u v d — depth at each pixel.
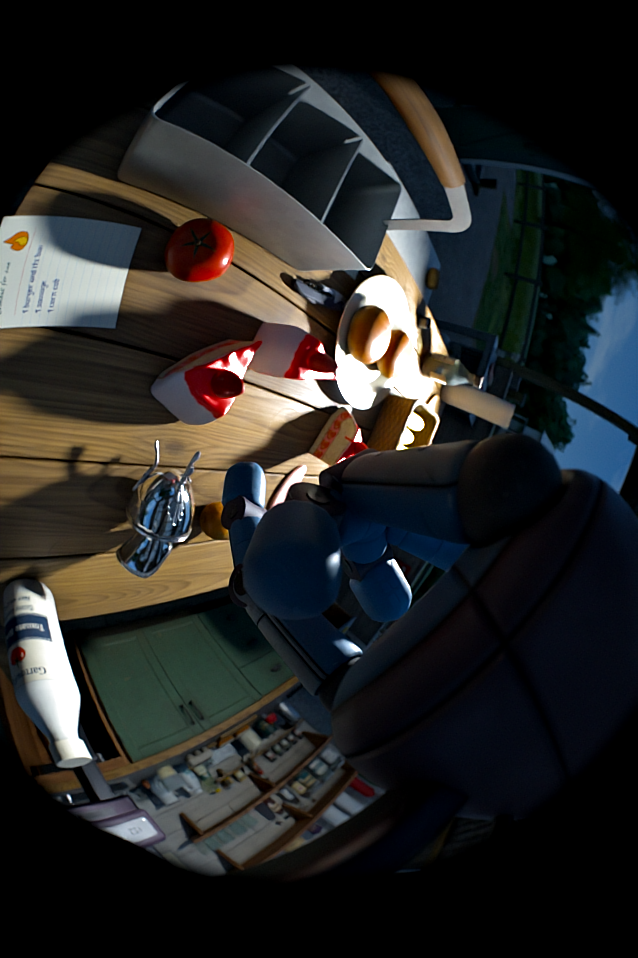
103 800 0.194
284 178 0.193
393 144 0.909
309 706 1.765
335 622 2.389
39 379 0.151
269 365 0.295
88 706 0.967
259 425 0.376
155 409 0.256
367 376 0.504
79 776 0.239
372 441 0.617
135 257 0.161
